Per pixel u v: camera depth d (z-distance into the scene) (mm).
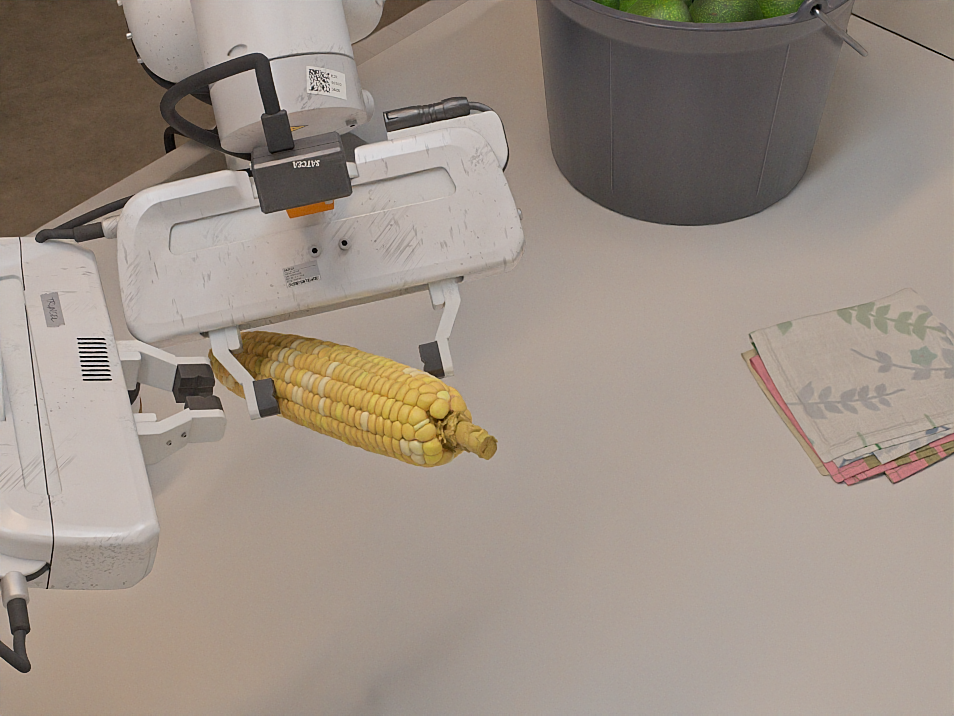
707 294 1390
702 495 1237
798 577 1183
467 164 836
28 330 802
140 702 1119
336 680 1129
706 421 1289
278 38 818
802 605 1166
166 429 786
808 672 1127
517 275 1410
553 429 1286
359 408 809
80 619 1168
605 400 1307
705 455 1265
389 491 1245
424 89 1598
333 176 757
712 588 1177
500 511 1230
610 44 1326
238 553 1207
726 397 1307
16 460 738
